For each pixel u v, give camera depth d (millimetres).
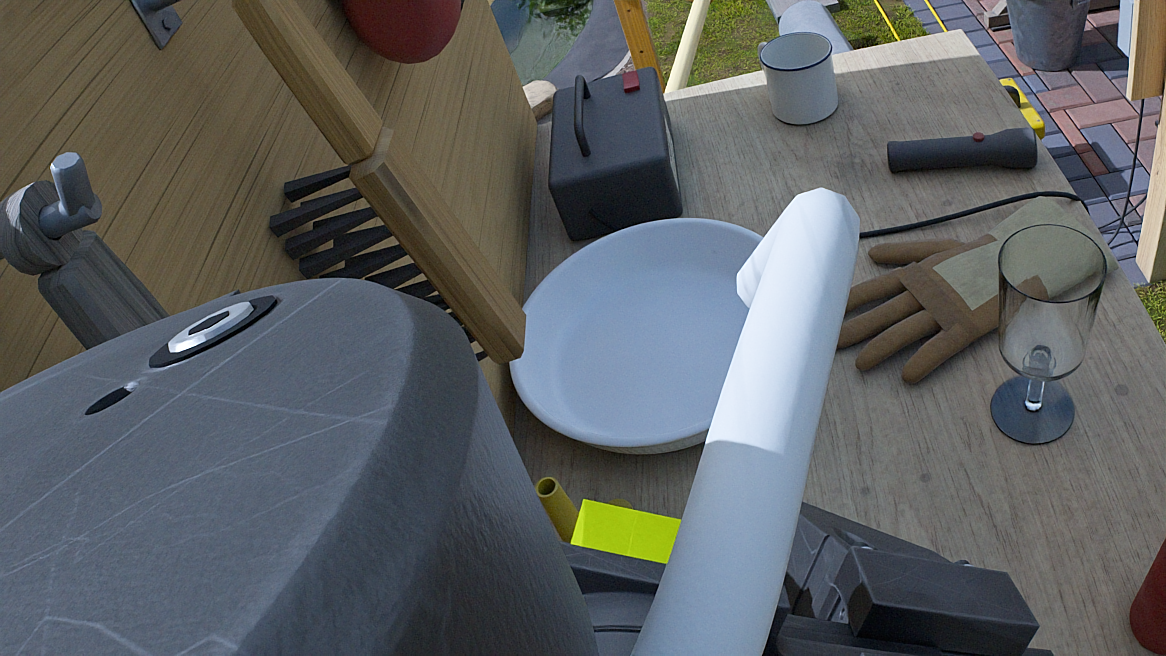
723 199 928
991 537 579
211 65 413
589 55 3067
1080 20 2129
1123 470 576
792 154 948
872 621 163
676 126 1051
